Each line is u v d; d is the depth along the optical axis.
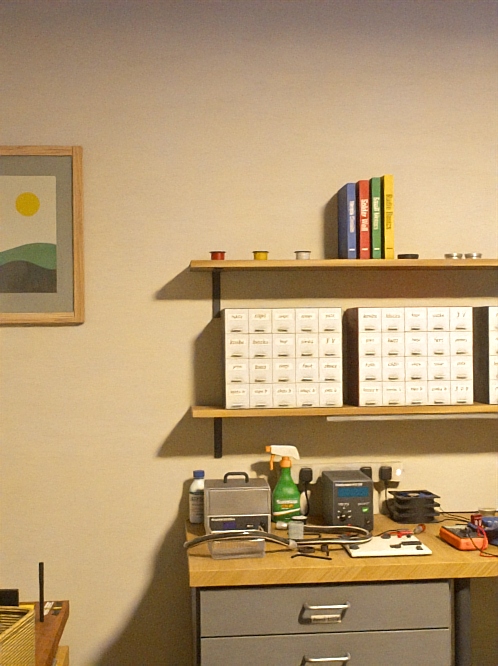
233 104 2.768
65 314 2.702
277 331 2.599
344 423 2.798
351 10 2.798
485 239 2.834
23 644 1.772
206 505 2.484
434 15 2.820
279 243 2.781
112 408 2.739
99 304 2.736
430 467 2.821
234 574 2.169
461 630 2.248
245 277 2.772
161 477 2.752
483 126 2.833
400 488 2.813
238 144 2.770
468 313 2.645
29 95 2.718
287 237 2.783
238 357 2.590
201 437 2.762
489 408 2.641
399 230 2.811
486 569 2.220
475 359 2.765
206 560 2.256
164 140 2.751
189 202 2.758
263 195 2.776
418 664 2.220
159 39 2.750
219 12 2.765
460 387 2.643
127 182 2.742
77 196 2.704
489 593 2.837
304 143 2.787
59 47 2.725
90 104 2.733
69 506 2.729
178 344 2.756
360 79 2.801
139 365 2.746
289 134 2.783
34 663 1.825
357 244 2.666
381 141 2.806
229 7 2.767
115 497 2.740
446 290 2.824
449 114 2.824
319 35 2.790
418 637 2.219
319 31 2.790
